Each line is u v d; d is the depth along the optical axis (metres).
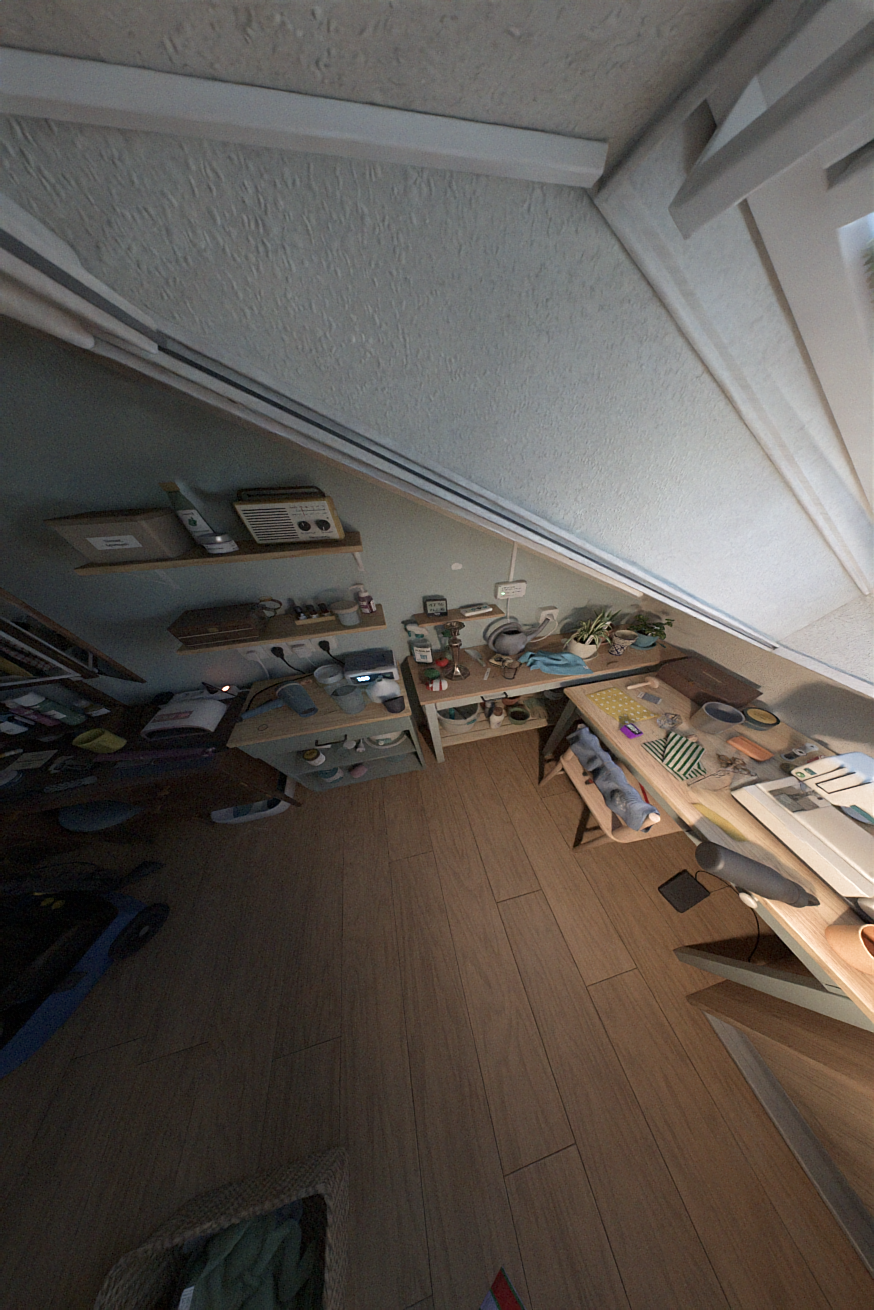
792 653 0.788
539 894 1.117
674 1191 0.662
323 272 0.198
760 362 0.281
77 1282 0.606
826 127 0.122
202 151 0.160
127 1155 0.717
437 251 0.201
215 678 1.156
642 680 1.178
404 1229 0.638
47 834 1.043
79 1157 0.717
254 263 0.189
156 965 0.990
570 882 1.146
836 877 0.585
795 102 0.122
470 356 0.245
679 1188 0.665
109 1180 0.692
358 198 0.180
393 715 1.003
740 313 0.250
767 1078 0.738
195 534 0.684
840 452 0.378
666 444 0.336
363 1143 0.720
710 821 0.724
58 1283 0.607
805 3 0.127
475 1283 0.594
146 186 0.163
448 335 0.233
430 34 0.122
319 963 0.982
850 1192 0.609
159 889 1.169
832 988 0.552
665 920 1.046
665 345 0.267
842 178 0.170
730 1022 0.746
